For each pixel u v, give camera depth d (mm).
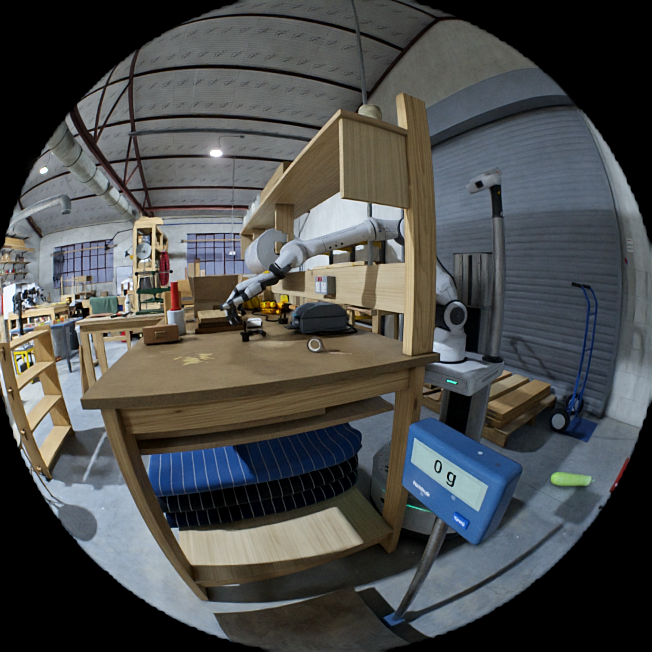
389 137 633
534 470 1249
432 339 764
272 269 900
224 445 656
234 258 8910
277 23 2450
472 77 2309
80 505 835
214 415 575
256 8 1917
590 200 1537
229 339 970
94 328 1995
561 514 805
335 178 1030
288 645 370
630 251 1233
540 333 2252
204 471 870
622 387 1388
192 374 592
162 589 557
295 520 939
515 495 1095
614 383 1490
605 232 1463
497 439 1612
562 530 683
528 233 2273
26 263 4721
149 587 529
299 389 653
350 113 566
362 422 2108
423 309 733
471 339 1114
